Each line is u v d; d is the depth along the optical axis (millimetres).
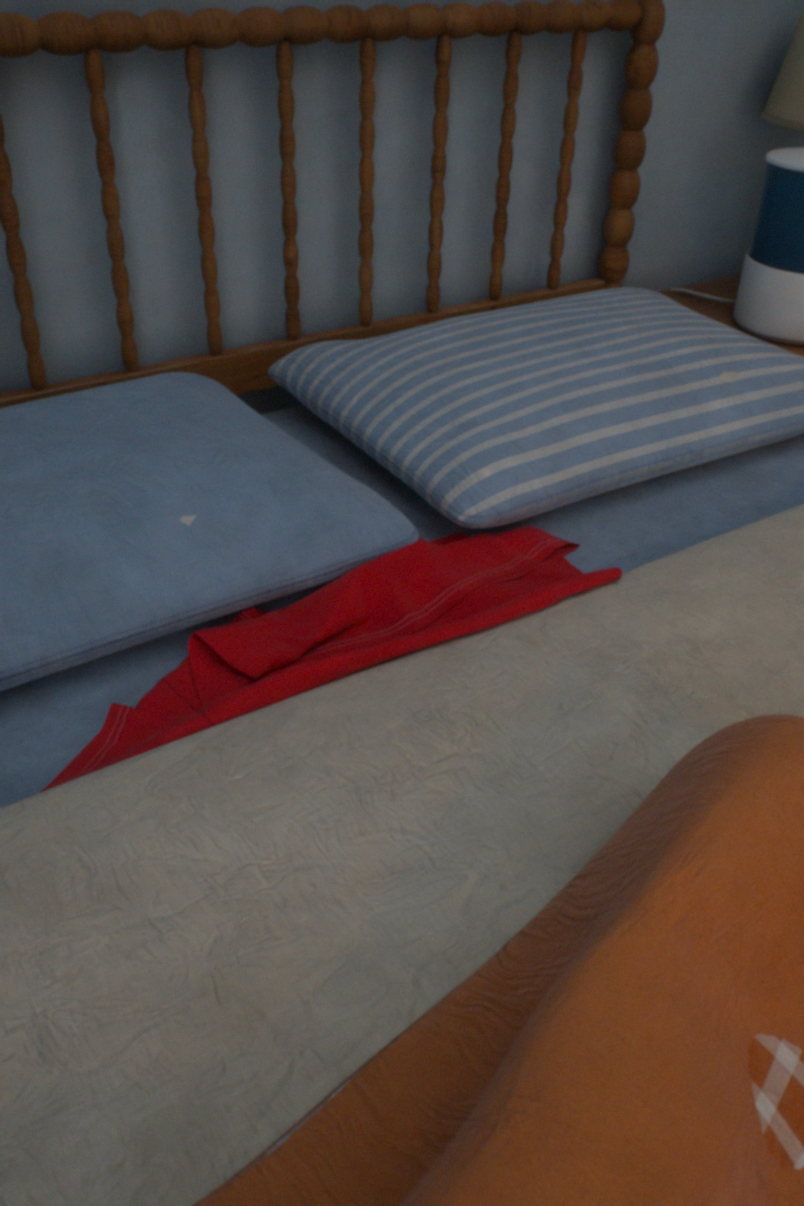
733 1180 436
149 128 1234
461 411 1142
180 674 887
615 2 1459
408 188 1469
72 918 621
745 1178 445
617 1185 397
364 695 817
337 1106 520
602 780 735
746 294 1592
